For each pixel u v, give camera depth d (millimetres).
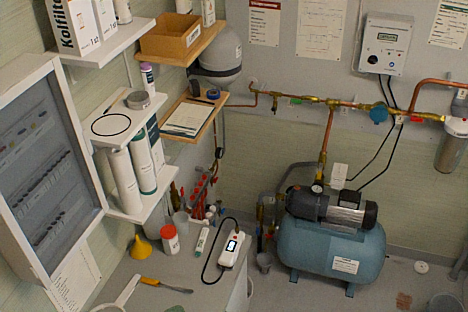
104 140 1075
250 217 2783
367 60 1683
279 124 2200
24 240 874
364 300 2340
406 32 1580
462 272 2462
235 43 1716
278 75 1992
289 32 1834
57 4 849
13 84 773
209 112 1639
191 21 1425
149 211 1299
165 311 1358
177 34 1453
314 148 2231
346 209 2055
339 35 1769
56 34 907
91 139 1081
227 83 1824
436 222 2299
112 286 1436
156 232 1626
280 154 2335
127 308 1369
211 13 1504
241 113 2232
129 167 1173
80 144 1009
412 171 2129
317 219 2211
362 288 2402
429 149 2012
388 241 2518
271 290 2402
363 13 1679
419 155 2053
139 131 1221
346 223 2096
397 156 2098
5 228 830
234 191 2664
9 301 984
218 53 1701
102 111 1185
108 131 1106
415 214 2310
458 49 1641
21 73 807
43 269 954
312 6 1725
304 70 1931
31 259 907
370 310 2290
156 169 1396
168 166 1465
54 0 846
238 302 1703
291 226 2220
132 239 1588
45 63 839
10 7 823
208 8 1474
